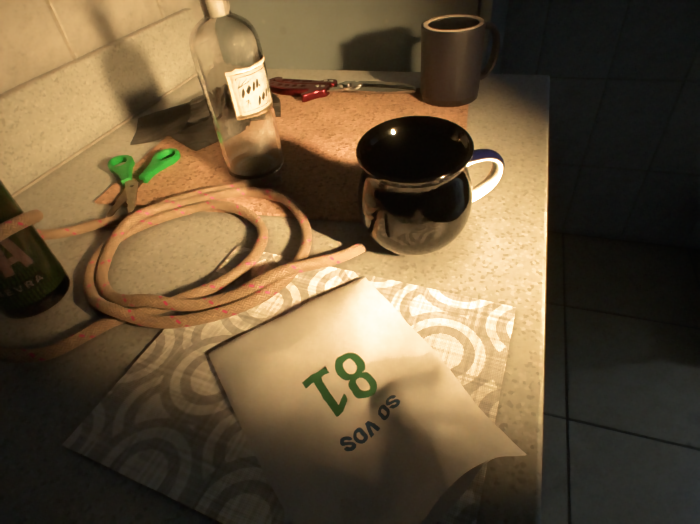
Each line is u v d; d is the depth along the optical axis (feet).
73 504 0.858
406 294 1.176
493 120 1.887
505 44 4.552
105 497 0.862
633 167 4.941
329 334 1.056
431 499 0.739
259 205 1.548
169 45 2.444
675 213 5.126
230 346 1.074
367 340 1.052
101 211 1.637
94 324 1.163
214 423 0.949
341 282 1.232
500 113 1.930
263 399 0.964
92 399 1.032
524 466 0.833
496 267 1.231
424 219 1.118
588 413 3.945
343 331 1.061
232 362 1.034
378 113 2.016
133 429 0.956
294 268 1.207
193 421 0.957
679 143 4.633
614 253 5.402
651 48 4.180
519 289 1.163
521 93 2.062
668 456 3.616
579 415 3.939
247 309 1.172
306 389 0.980
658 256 5.296
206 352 1.093
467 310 1.116
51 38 1.905
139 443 0.931
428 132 1.226
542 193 1.467
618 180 5.089
